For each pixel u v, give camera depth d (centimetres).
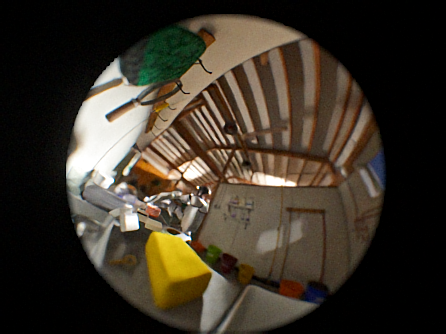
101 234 7.0
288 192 169.6
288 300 7.7
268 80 118.1
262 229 152.6
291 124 162.5
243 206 188.6
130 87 12.1
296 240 106.4
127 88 11.4
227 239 172.2
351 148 71.0
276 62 78.4
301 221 121.0
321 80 57.6
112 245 7.6
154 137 117.4
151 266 8.7
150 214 40.8
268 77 112.4
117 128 21.5
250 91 163.1
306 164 227.3
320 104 89.8
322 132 125.9
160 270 7.5
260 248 130.1
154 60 6.7
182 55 9.7
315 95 83.8
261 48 24.3
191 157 624.8
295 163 260.2
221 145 473.2
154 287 5.4
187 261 12.7
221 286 12.9
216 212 235.3
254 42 17.7
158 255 10.3
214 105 266.0
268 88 133.7
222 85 182.0
